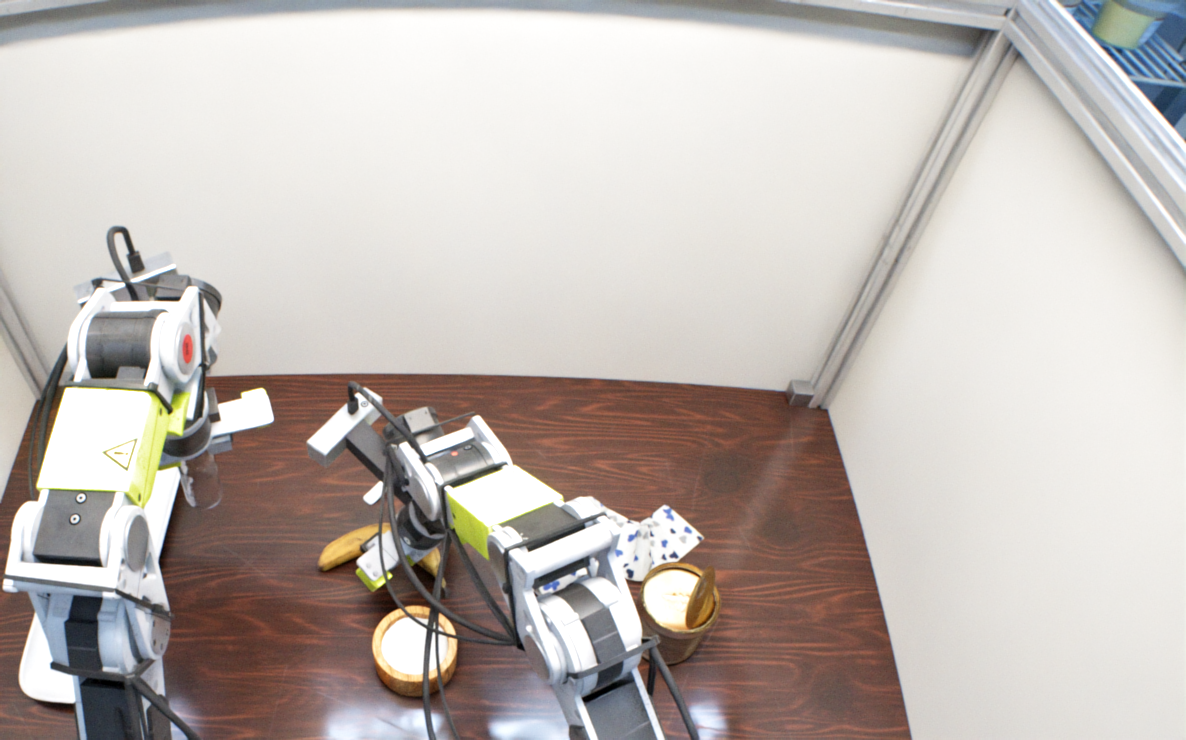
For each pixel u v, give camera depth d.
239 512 1.000
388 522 0.988
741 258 0.881
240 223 0.871
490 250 0.901
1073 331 0.571
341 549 0.943
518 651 0.911
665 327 0.991
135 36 0.661
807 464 1.020
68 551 0.491
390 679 0.870
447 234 0.883
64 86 0.703
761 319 0.963
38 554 0.492
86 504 0.499
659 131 0.744
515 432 1.045
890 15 0.582
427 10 0.644
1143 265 0.491
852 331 0.928
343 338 1.036
